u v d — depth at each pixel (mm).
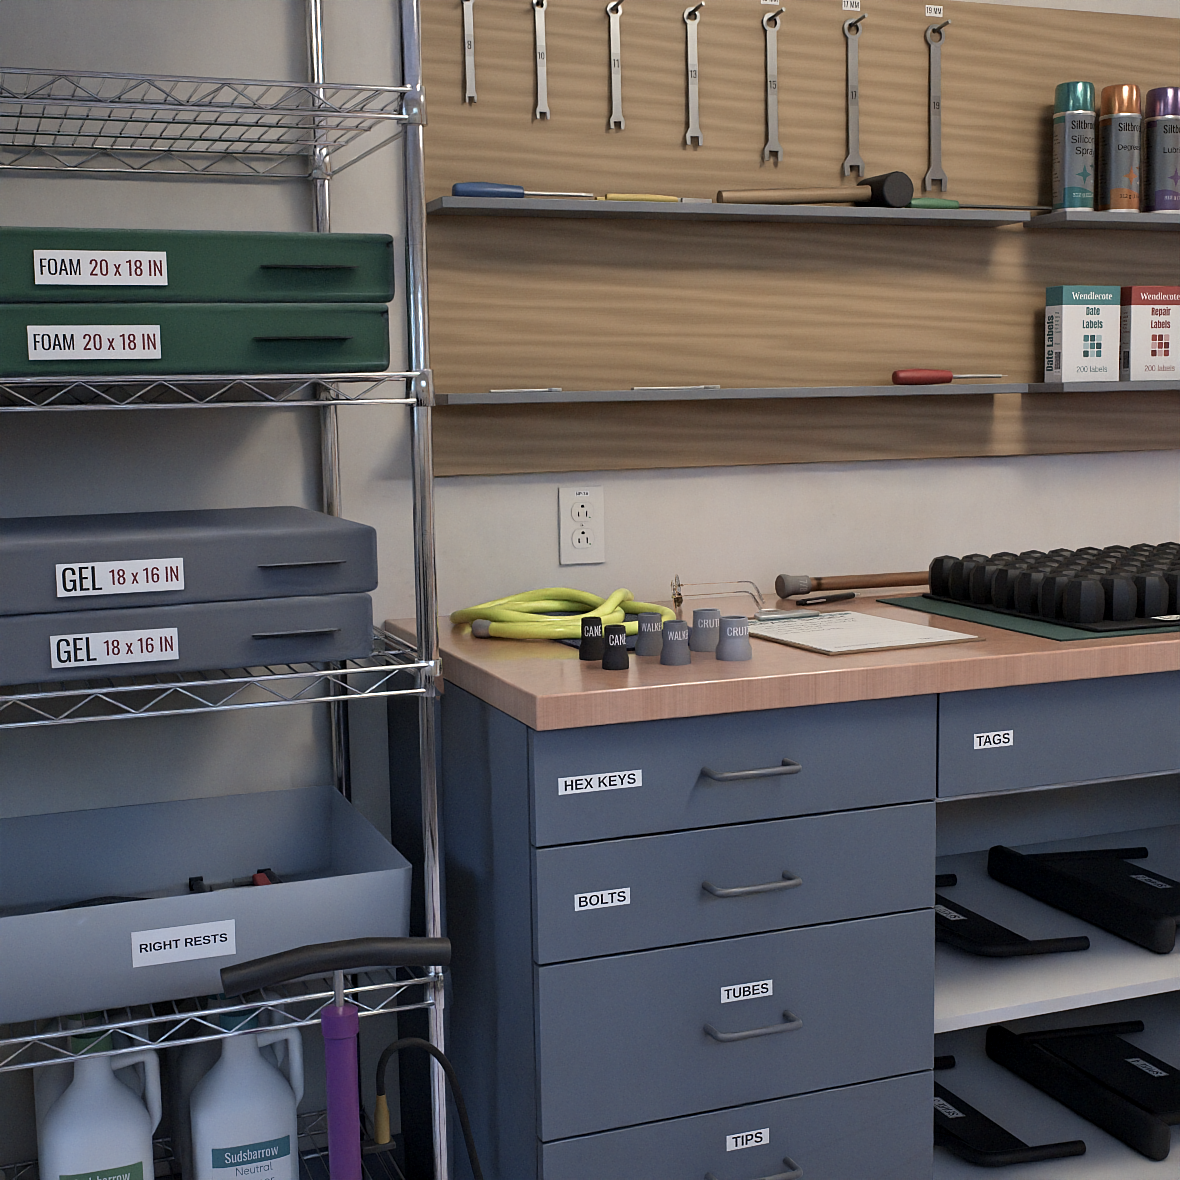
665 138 2398
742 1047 1886
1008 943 2207
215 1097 1956
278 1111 1969
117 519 2020
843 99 2494
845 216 2414
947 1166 2259
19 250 1660
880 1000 1947
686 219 2411
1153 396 2757
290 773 2316
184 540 1778
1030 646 2002
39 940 1750
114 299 1703
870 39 2500
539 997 1789
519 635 2107
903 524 2631
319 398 2245
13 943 1741
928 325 2588
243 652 1813
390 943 1691
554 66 2327
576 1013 1806
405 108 1765
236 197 2207
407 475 2331
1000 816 2747
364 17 2243
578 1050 1812
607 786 1791
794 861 1885
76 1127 1892
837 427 2549
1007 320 2639
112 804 2233
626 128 2375
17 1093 2228
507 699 1826
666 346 2433
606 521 2447
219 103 1814
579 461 2403
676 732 1814
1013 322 2644
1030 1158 2250
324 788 2291
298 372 1783
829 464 2571
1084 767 2018
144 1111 1944
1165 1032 2709
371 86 1747
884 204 2450
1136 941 2260
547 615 2321
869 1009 1943
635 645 1994
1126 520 2786
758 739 1852
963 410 2627
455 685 2021
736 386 2480
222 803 2242
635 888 1816
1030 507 2714
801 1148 1929
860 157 2503
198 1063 2066
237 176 2196
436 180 2284
